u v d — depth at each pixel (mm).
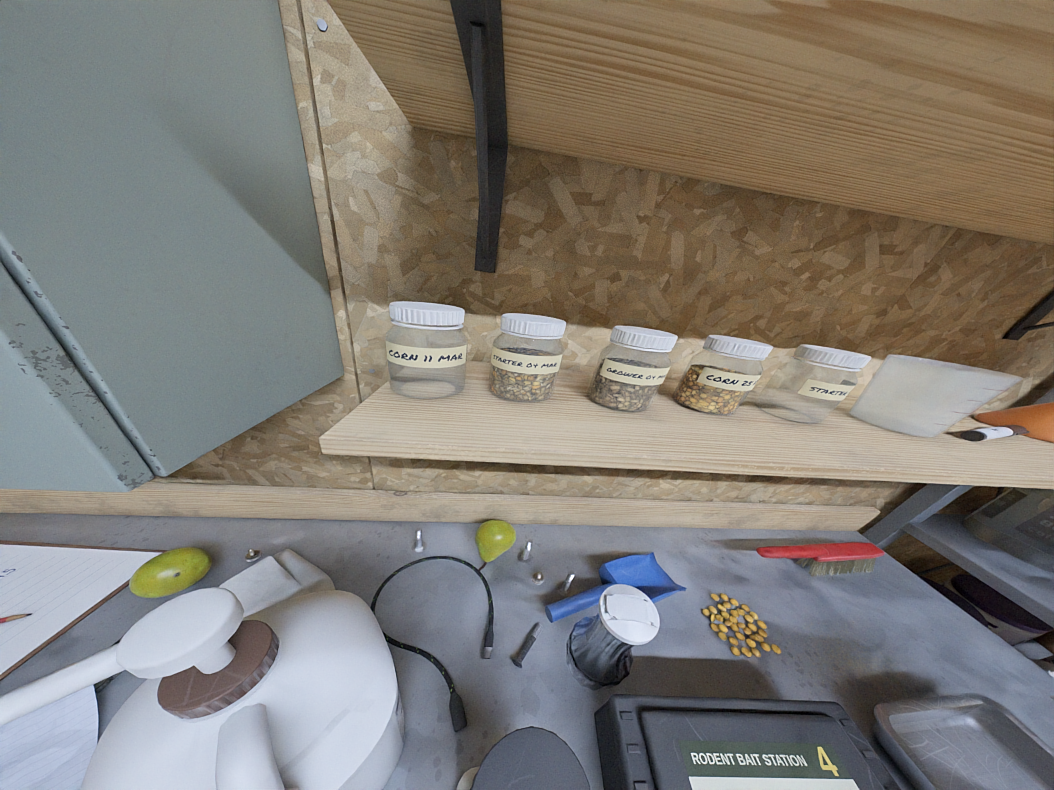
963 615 522
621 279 385
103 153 156
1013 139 196
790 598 513
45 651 337
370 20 166
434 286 375
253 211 247
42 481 179
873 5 124
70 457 171
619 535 599
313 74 269
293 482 542
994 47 136
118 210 165
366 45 186
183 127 190
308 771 187
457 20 153
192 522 512
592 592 443
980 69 148
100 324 164
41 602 377
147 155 174
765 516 636
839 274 400
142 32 164
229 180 224
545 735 209
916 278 410
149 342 188
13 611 365
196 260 208
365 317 390
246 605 394
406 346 251
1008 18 123
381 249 348
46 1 132
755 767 265
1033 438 403
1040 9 118
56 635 350
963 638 483
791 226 364
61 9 136
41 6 131
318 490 518
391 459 529
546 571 505
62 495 473
